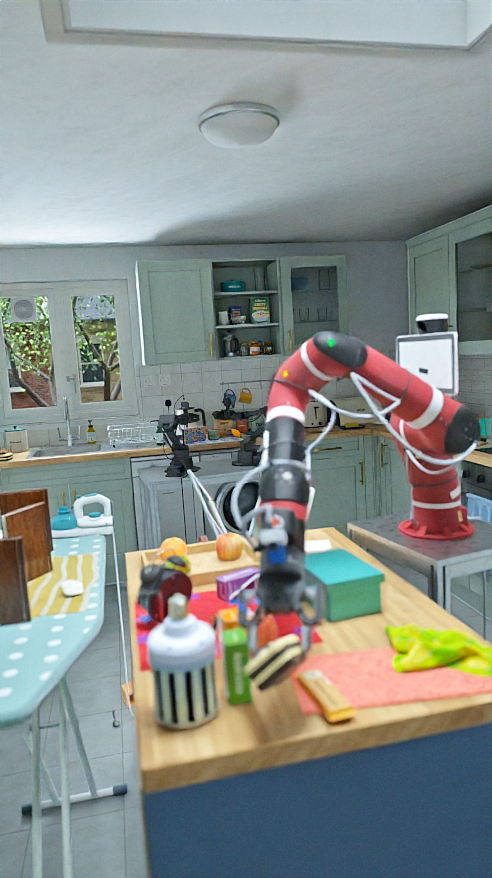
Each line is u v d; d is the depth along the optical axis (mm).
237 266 4493
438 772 990
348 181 3007
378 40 1637
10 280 4204
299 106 2051
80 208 3209
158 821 894
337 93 1965
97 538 2094
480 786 1011
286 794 935
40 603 1545
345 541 1796
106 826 1947
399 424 1608
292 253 4605
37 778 1567
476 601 3328
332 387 4789
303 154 2553
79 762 2269
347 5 1608
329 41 1619
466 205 3697
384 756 965
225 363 4584
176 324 4182
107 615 3578
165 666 916
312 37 1599
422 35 1661
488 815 1021
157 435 4056
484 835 1024
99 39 1524
